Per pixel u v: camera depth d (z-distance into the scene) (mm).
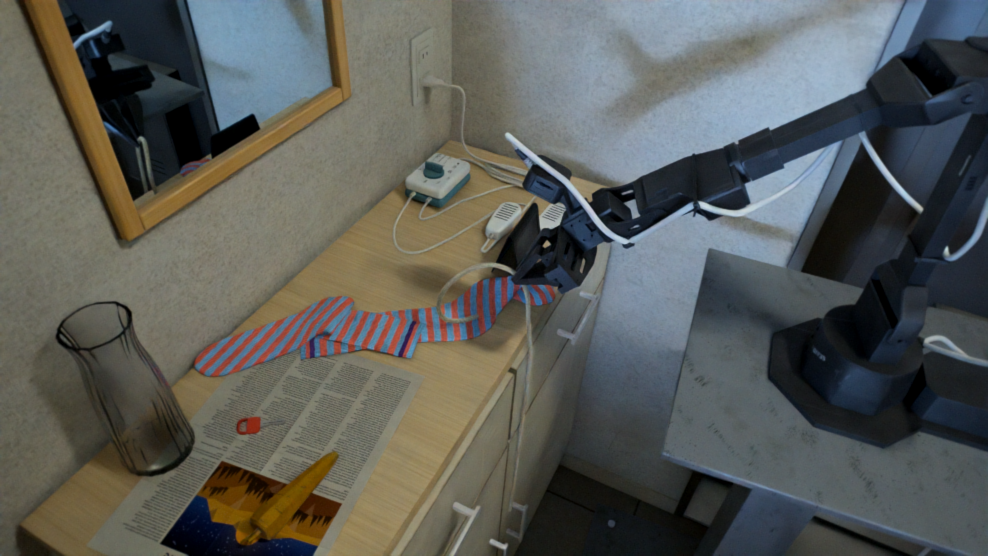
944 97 559
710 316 950
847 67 937
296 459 749
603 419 1662
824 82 963
